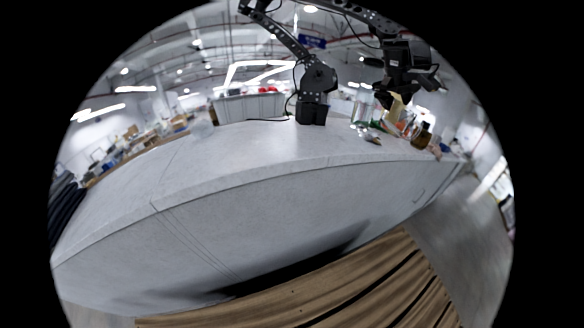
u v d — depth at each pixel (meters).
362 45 2.050
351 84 6.980
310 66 0.212
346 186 0.303
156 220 0.179
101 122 2.106
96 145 2.203
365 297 0.334
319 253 0.678
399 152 0.268
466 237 1.043
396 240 0.449
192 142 0.295
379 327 0.275
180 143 0.309
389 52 0.104
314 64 0.204
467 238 1.030
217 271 0.414
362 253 0.424
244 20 1.656
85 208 0.162
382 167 0.292
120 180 0.216
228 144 0.252
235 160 0.200
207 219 0.228
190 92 9.288
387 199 0.479
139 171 0.225
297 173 0.223
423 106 5.434
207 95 10.398
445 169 0.574
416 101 5.727
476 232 1.078
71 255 0.095
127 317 0.615
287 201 0.272
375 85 0.207
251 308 0.329
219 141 0.271
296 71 8.287
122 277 0.240
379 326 0.276
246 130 0.317
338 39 2.221
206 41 2.730
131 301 0.382
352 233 0.637
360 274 0.379
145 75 2.647
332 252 0.781
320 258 0.779
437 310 0.257
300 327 0.313
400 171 0.342
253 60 2.107
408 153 0.279
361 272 0.383
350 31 1.933
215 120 2.465
